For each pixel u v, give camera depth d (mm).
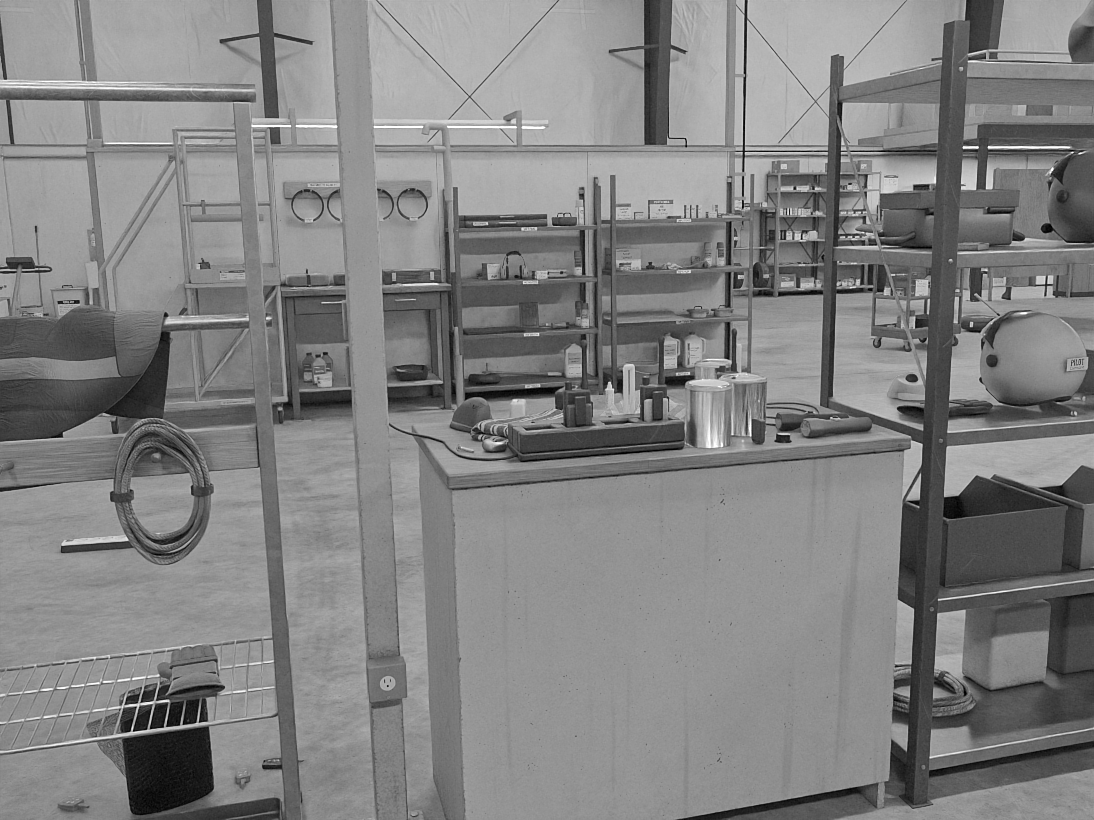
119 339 2086
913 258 2354
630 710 2238
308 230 7824
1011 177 15389
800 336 11730
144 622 3719
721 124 17654
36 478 1836
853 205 17685
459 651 2106
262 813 2498
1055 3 18965
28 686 3222
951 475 5560
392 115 16173
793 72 17848
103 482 5719
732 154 8628
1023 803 2501
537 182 8231
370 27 15874
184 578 4168
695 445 2225
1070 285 15966
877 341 10610
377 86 16034
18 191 14225
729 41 8471
